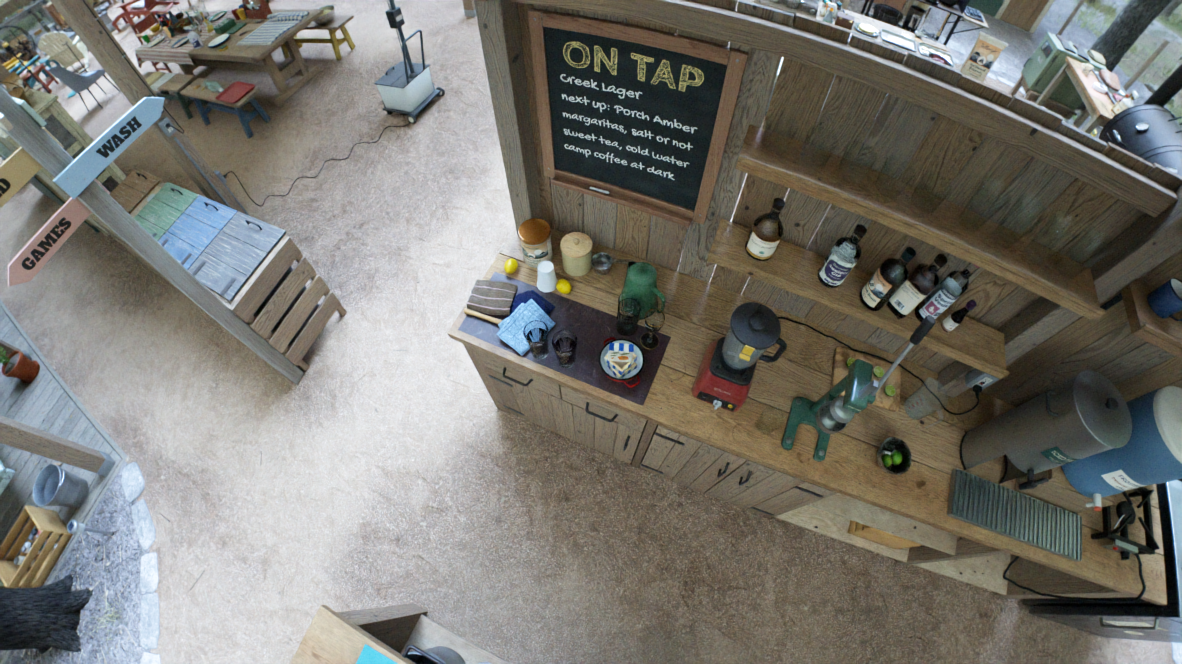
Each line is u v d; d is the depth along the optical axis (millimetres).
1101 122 2796
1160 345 769
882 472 1457
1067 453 1016
